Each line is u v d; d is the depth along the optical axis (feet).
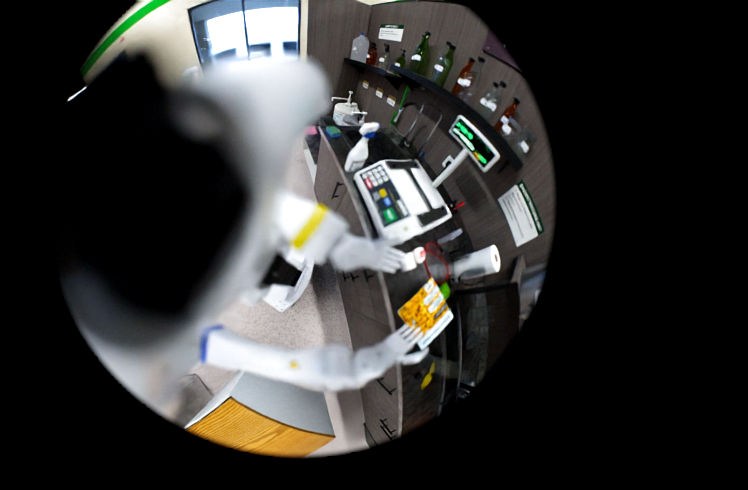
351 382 0.367
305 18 4.418
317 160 4.242
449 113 1.399
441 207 1.404
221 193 0.266
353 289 2.526
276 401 0.854
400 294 1.265
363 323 2.014
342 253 0.821
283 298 2.649
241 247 0.374
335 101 4.490
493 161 0.592
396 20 1.128
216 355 0.504
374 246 1.073
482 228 1.114
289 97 0.242
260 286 1.050
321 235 0.816
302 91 0.273
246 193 0.335
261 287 1.031
